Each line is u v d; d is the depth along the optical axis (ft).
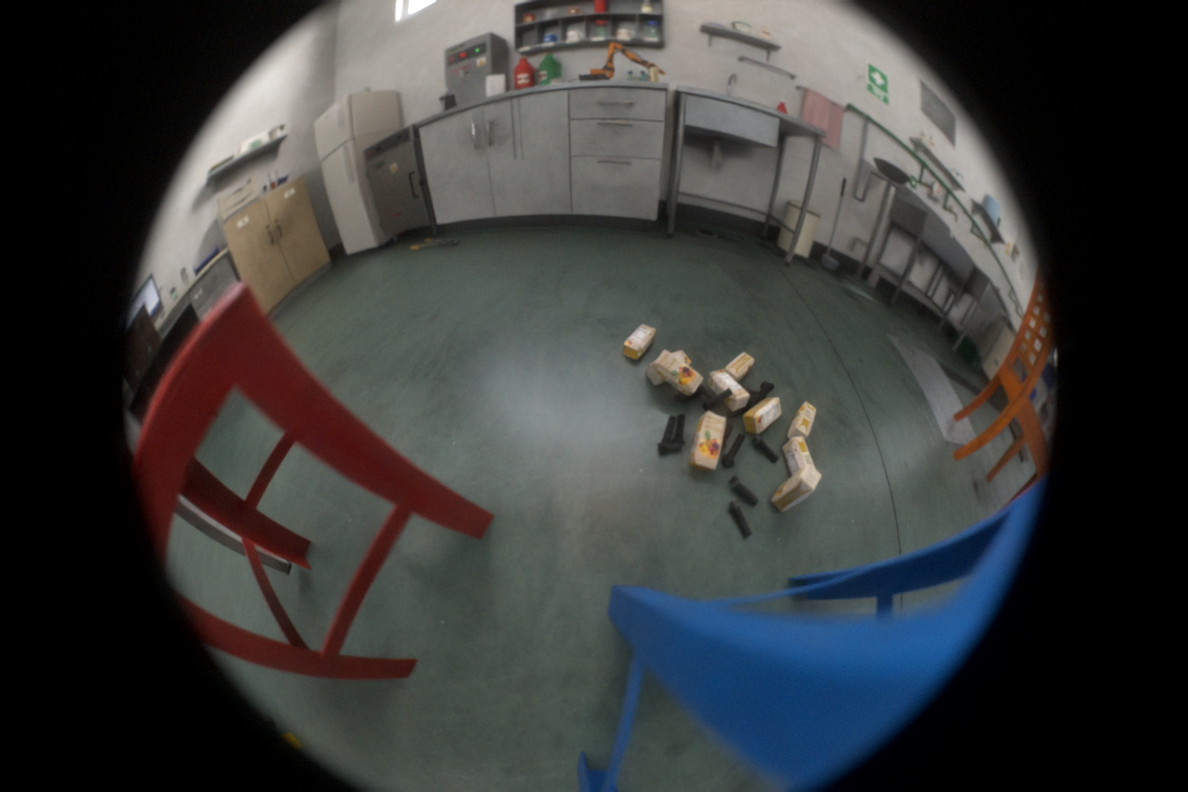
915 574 0.282
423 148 3.363
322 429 0.457
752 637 0.203
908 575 0.314
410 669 0.645
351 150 2.932
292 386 0.366
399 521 0.728
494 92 2.646
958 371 2.219
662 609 0.479
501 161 3.628
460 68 2.434
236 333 0.203
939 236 1.677
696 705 0.180
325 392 0.458
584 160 3.486
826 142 2.540
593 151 3.341
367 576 0.566
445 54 2.049
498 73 2.783
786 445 1.505
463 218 4.593
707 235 4.575
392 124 3.533
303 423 0.402
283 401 0.344
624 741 0.261
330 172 3.236
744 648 0.181
